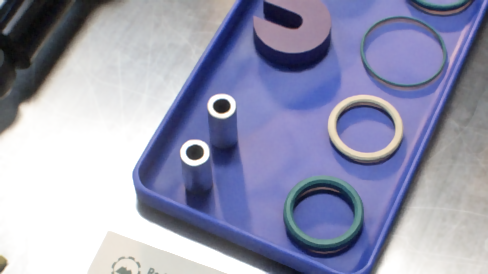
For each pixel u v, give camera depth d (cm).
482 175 42.5
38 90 43.5
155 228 40.7
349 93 43.8
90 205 41.0
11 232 40.3
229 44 44.6
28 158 41.9
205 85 43.5
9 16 40.9
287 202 40.3
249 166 41.9
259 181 41.5
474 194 42.1
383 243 39.4
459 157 42.9
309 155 42.2
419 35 45.5
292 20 44.9
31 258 39.8
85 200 41.1
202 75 43.2
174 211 39.8
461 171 42.6
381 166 42.2
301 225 40.7
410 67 44.6
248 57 44.4
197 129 42.6
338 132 42.8
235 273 39.9
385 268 40.3
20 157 41.9
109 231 40.4
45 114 42.9
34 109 43.0
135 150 42.3
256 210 40.9
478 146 43.2
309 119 43.1
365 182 41.8
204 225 39.7
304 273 39.5
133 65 44.3
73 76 43.9
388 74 44.4
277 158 42.1
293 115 43.1
